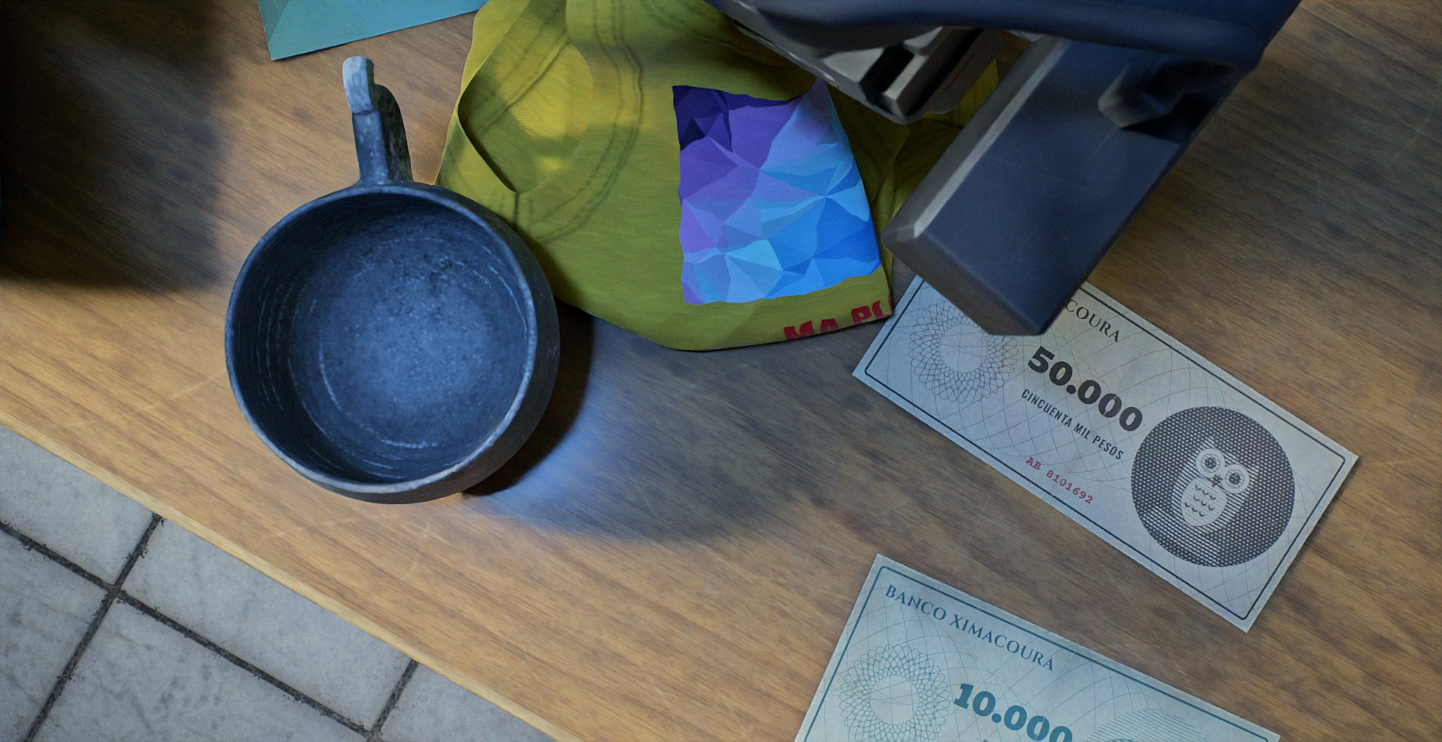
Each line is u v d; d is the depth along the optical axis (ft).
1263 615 1.623
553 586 1.624
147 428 1.632
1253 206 1.646
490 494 1.629
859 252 1.553
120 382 1.635
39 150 1.648
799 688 1.619
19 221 1.644
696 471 1.631
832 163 1.488
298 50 1.648
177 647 4.718
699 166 1.544
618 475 1.630
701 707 1.617
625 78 1.544
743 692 1.618
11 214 1.644
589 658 1.620
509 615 1.622
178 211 1.645
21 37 1.654
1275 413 1.631
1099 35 0.699
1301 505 1.623
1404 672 1.620
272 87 1.652
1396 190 1.648
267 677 4.714
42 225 1.644
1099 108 0.858
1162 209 1.646
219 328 1.638
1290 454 1.628
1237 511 1.625
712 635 1.621
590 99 1.615
